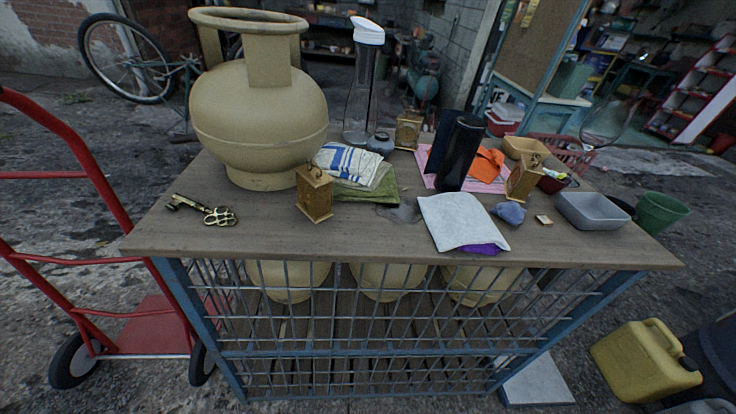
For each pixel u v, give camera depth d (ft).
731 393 3.249
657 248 1.829
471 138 1.726
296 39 1.691
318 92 1.693
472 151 1.793
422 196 1.989
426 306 2.918
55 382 2.977
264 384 3.326
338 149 2.102
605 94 18.649
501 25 8.874
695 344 3.778
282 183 1.837
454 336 2.458
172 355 3.389
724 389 3.318
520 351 2.693
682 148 12.695
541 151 2.686
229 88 1.410
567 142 7.363
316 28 17.566
